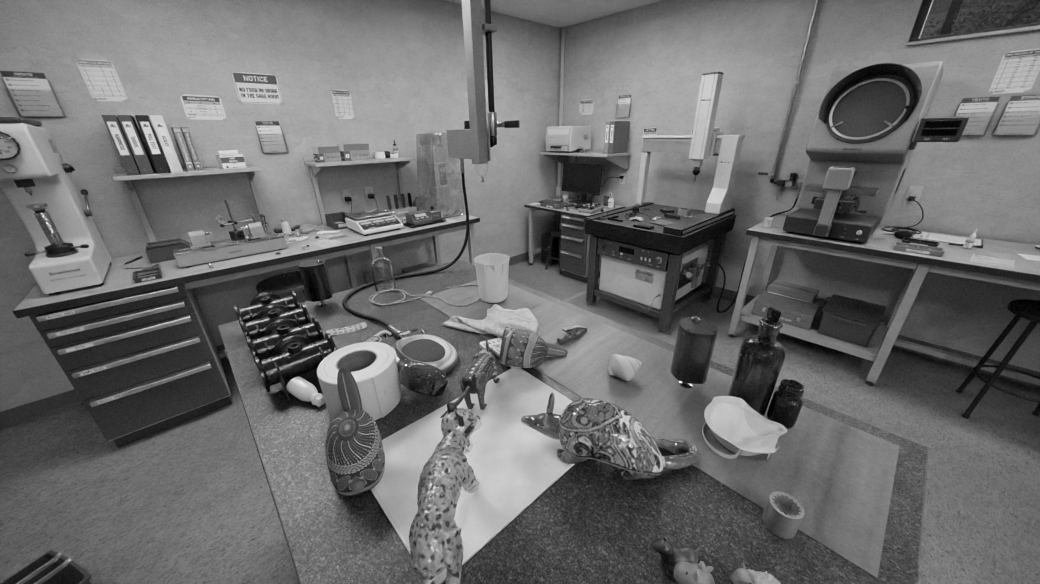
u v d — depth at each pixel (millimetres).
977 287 2309
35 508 1624
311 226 2742
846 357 2571
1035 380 2056
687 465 624
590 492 595
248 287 2694
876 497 577
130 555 1434
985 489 1628
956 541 1428
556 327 1093
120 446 1938
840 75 2160
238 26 2265
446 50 3183
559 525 546
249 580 1346
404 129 3133
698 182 3363
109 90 1995
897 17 2241
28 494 1689
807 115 2675
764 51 2753
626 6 3290
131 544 1473
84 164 2011
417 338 1006
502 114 3765
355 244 2384
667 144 3133
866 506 564
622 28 3477
